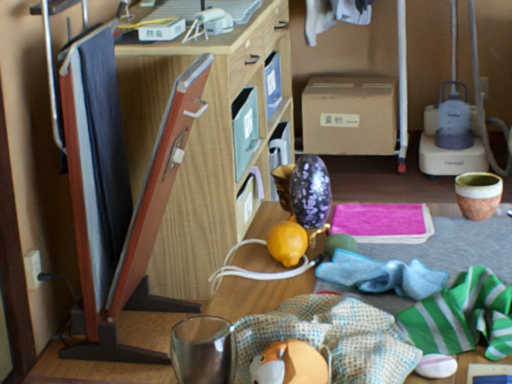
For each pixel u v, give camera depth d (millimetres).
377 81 4643
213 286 1955
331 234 1970
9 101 2979
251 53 3586
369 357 1504
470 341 1628
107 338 3123
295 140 4801
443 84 4461
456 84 4562
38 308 3207
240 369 1577
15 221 3005
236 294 1855
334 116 4502
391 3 4740
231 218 3405
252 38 3599
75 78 2910
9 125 2983
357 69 4864
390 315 1708
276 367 1438
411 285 1782
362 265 1900
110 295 3101
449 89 4820
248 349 1599
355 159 4777
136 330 3332
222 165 3353
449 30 4733
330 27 4823
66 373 3088
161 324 3364
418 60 4802
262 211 2218
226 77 3260
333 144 4543
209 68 3143
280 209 2223
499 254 1942
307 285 1875
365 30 4800
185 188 3399
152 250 3488
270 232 1954
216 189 3382
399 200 4276
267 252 2019
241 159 3511
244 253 2019
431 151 4421
